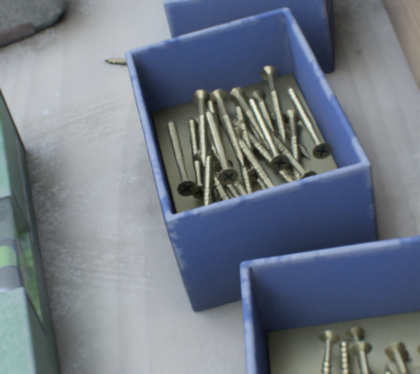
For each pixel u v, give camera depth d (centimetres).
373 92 44.1
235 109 41.3
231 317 35.7
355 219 34.6
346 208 34.2
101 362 35.3
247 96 42.1
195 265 34.6
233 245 34.3
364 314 32.3
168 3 44.0
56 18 54.0
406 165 40.0
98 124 46.5
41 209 42.5
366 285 31.3
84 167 44.2
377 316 32.4
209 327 35.5
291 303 31.8
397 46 46.5
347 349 30.7
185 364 34.5
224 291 35.7
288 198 33.3
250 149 38.7
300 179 36.5
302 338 32.2
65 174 44.1
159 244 39.4
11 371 30.3
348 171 33.1
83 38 52.8
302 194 33.3
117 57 50.6
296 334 32.3
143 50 41.5
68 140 46.0
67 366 35.5
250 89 43.3
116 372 34.8
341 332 32.0
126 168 43.5
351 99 44.1
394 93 43.8
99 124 46.5
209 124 39.3
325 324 32.4
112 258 39.3
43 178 44.2
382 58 46.0
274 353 31.9
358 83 44.9
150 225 40.3
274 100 40.7
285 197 33.3
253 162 37.9
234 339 34.9
